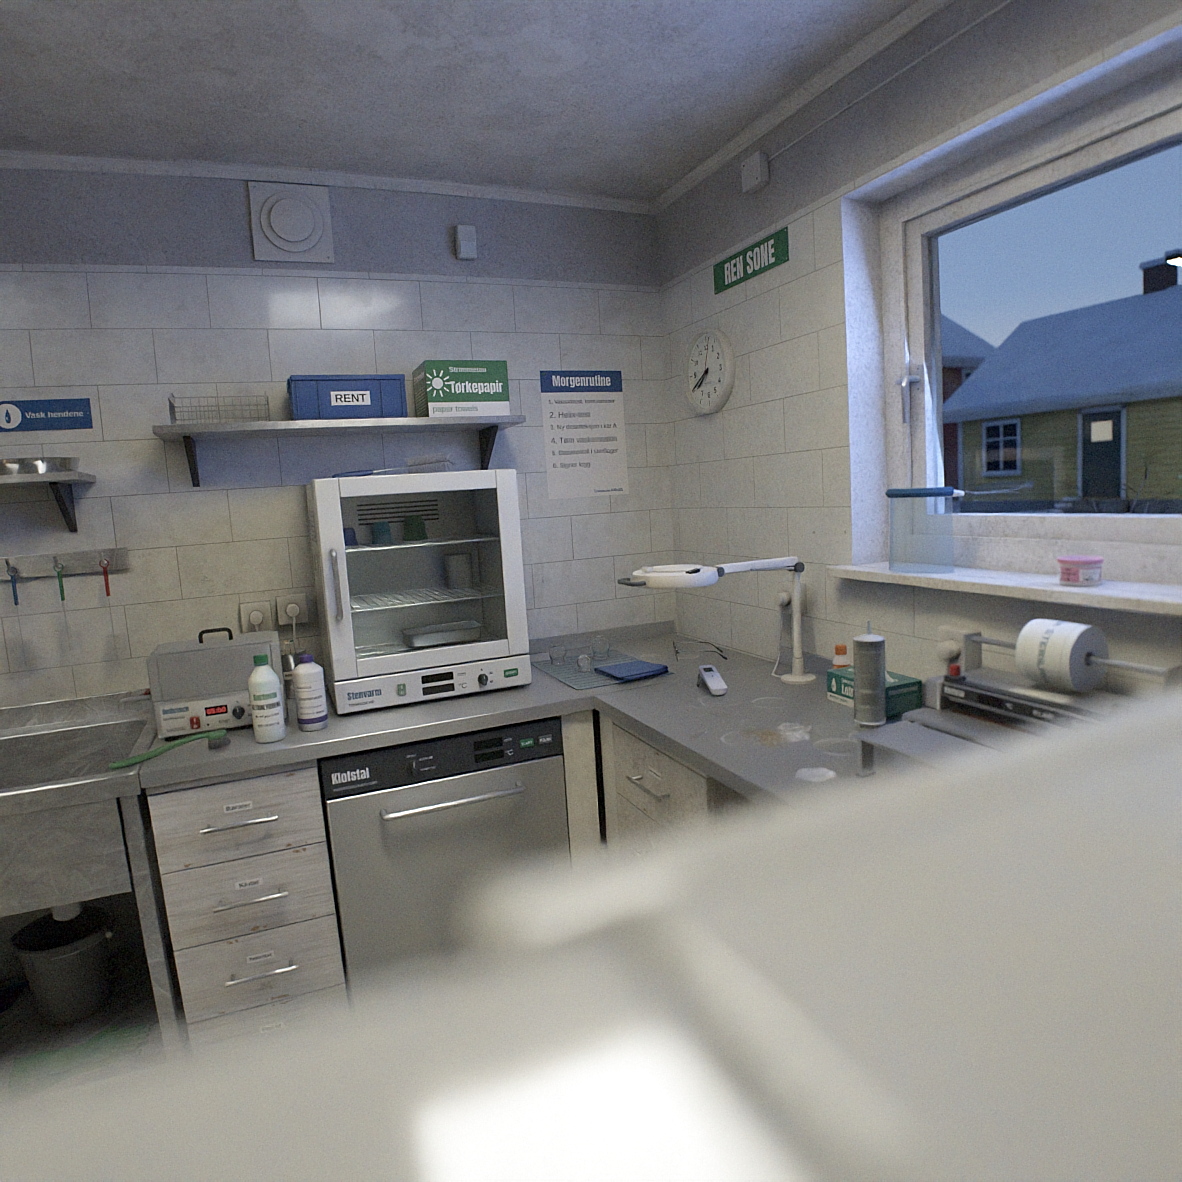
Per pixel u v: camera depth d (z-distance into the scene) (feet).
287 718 6.250
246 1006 5.559
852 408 6.016
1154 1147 0.278
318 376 6.451
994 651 4.982
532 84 5.689
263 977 5.476
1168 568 4.253
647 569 5.770
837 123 5.734
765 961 0.424
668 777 5.440
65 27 4.454
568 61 5.398
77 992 5.816
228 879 5.438
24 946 5.929
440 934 6.103
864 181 5.557
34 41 4.549
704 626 8.401
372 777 5.773
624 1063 0.353
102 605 6.592
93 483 6.480
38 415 6.253
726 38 5.202
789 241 6.415
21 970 6.542
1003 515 5.300
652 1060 0.353
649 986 0.416
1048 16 4.098
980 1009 0.369
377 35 4.909
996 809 0.593
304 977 5.717
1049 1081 0.318
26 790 4.819
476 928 0.580
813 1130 0.316
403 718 6.064
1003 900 0.465
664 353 8.569
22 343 6.165
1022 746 0.829
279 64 5.141
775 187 6.500
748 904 0.485
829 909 0.472
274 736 5.603
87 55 4.775
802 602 6.719
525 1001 0.403
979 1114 0.305
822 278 6.101
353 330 7.240
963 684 4.409
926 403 5.836
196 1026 5.424
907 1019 0.367
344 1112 0.330
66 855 4.958
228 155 6.441
